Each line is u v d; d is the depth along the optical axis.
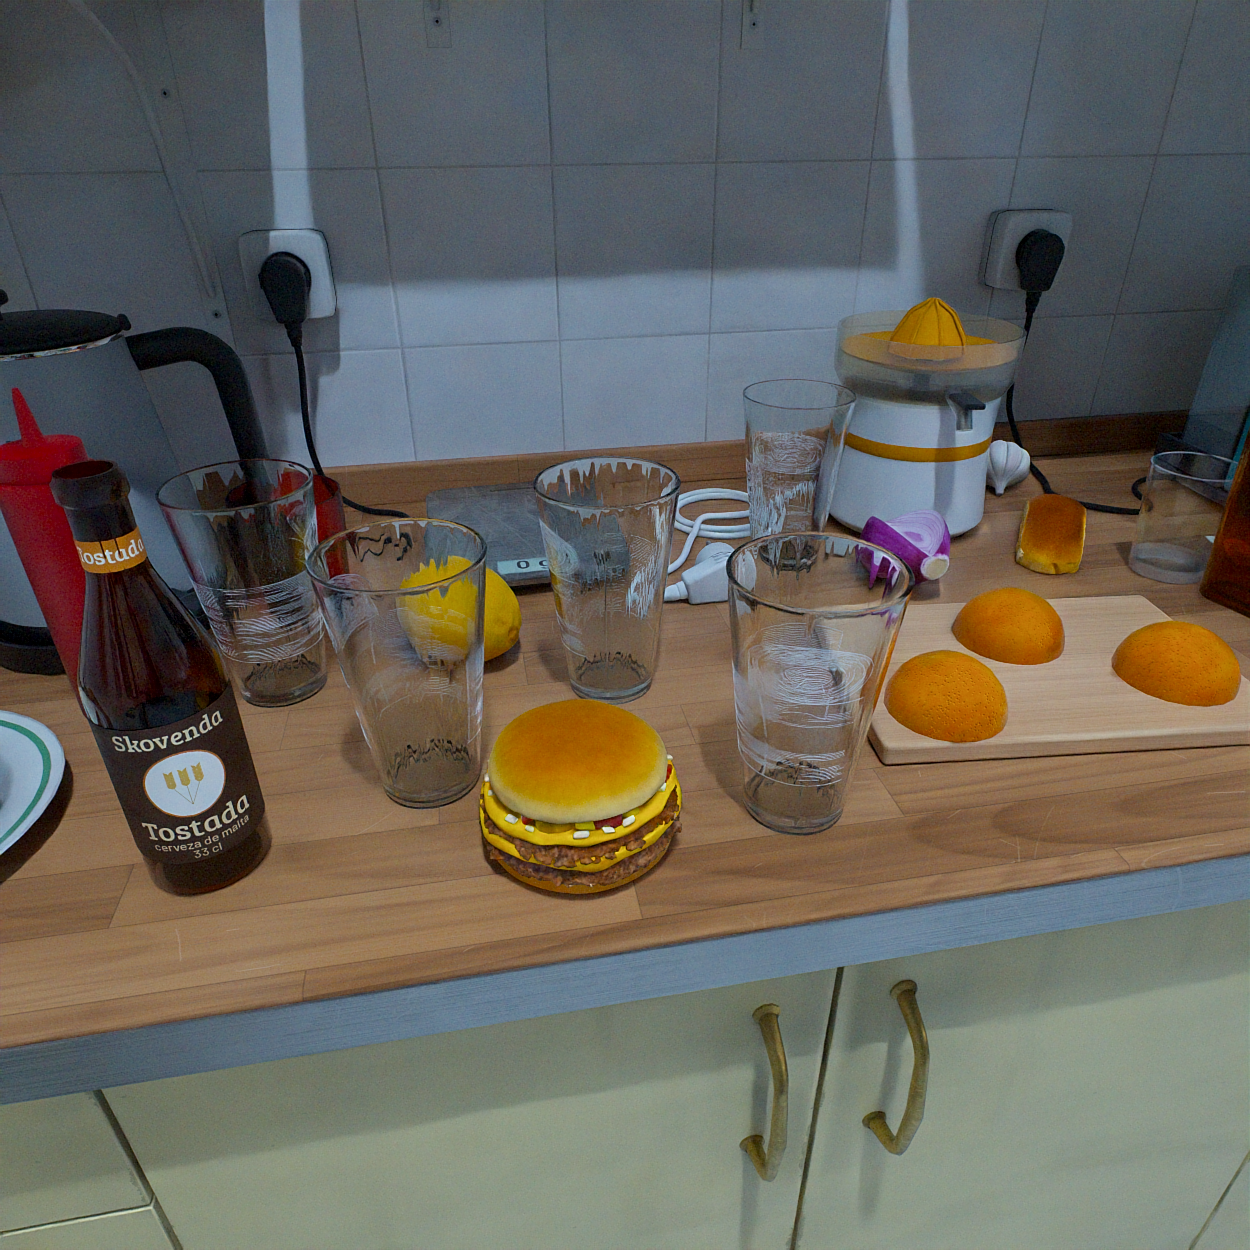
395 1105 0.478
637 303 0.848
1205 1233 0.771
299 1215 0.512
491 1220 0.552
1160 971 0.551
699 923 0.422
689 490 0.916
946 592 0.715
